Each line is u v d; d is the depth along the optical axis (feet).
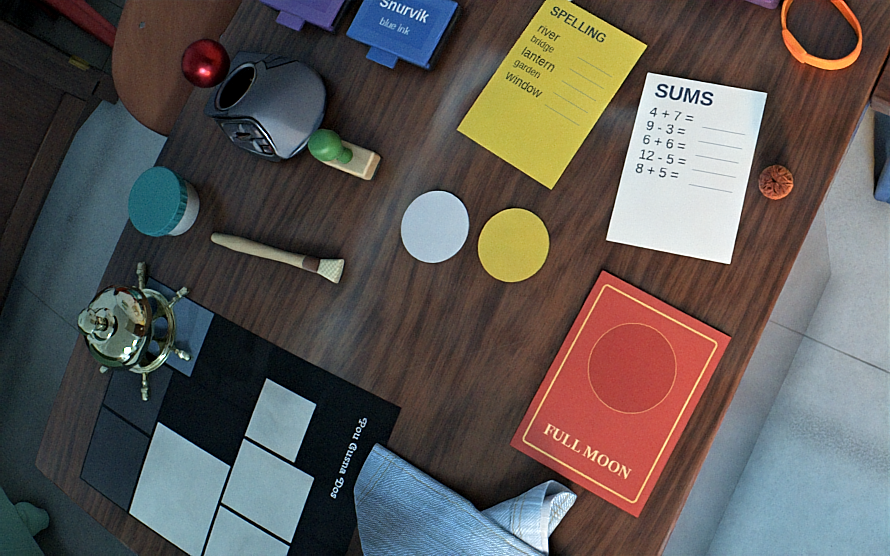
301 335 2.387
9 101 4.211
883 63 2.570
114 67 3.527
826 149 2.507
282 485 2.288
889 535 4.586
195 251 2.441
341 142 2.348
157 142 5.085
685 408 2.341
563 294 2.416
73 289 4.864
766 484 4.647
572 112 2.526
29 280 4.874
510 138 2.510
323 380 2.357
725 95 2.538
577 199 2.476
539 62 2.560
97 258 4.912
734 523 4.600
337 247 2.445
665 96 2.538
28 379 4.724
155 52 3.549
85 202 4.996
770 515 4.610
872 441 4.697
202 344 2.376
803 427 4.714
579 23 2.585
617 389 2.352
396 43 2.520
